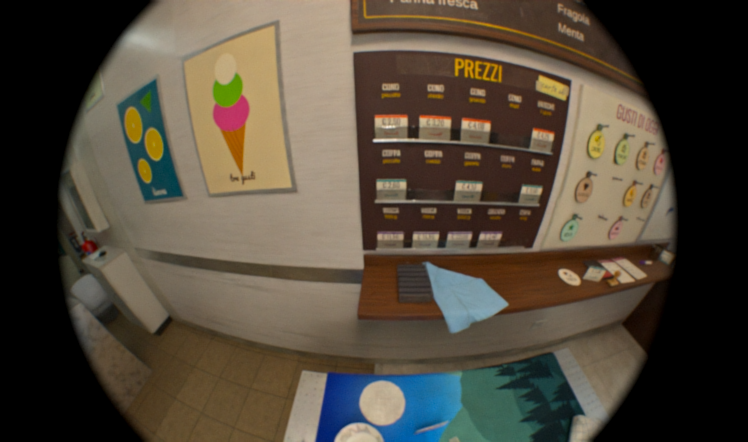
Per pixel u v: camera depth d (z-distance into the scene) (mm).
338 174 658
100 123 554
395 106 522
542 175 561
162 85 500
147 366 971
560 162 547
